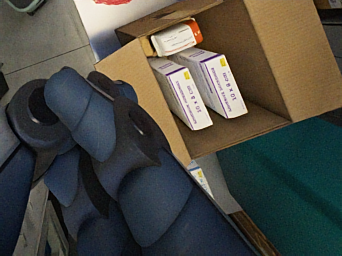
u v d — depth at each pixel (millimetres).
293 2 224
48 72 1320
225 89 268
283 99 237
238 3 238
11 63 1328
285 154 266
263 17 229
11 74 1335
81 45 1292
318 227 213
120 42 383
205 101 312
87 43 1288
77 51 1297
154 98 236
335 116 1063
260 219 327
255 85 271
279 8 226
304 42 228
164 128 236
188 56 308
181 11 266
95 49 402
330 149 252
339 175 222
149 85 236
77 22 1280
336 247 200
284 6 226
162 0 386
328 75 229
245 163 309
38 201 1121
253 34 237
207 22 314
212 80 267
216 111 292
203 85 293
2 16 1303
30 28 1300
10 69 1332
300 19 226
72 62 1305
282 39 229
